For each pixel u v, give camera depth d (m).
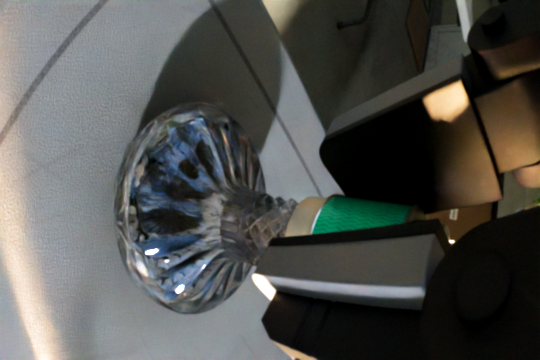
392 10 2.107
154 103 0.121
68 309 0.096
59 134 0.093
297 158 0.188
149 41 0.116
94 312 0.104
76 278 0.099
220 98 0.145
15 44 0.075
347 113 0.064
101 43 0.101
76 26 0.093
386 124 0.052
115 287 0.111
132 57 0.112
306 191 0.196
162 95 0.123
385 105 0.052
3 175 0.076
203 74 0.137
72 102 0.095
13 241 0.080
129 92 0.112
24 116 0.081
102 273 0.107
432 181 0.053
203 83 0.137
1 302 0.074
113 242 0.111
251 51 0.157
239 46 0.151
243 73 0.154
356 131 0.058
